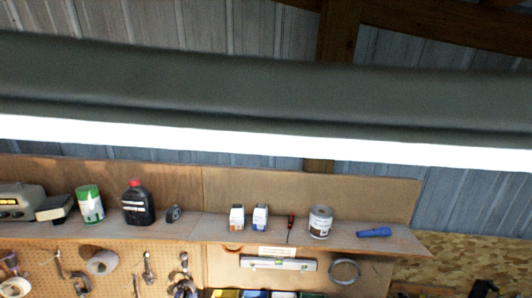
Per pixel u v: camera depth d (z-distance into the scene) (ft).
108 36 3.146
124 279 3.868
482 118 0.516
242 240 2.901
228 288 4.078
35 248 3.600
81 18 3.078
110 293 3.979
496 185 3.992
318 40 2.882
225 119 0.549
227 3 3.040
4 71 0.481
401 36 3.134
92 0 3.005
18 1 3.028
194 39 3.153
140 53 0.469
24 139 3.702
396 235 3.261
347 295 4.137
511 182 3.970
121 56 0.469
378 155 0.571
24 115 0.534
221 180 3.265
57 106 0.539
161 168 3.191
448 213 4.276
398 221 3.529
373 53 3.225
